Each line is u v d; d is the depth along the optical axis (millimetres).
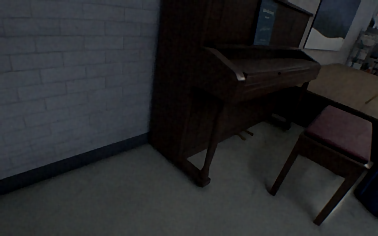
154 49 1270
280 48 1535
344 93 2474
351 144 1041
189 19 1013
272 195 1354
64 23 874
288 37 1661
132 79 1267
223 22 1043
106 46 1057
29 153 1038
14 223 910
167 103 1316
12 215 941
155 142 1542
